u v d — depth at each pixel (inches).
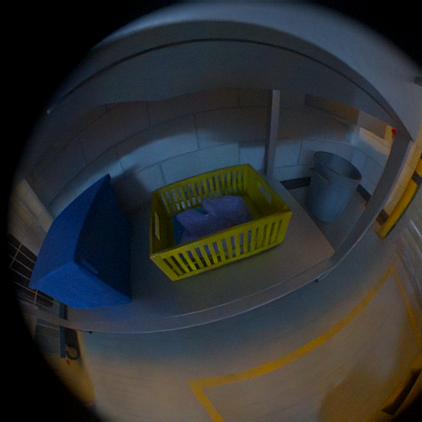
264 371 16.10
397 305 18.86
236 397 12.18
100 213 12.20
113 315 13.19
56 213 11.55
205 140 24.03
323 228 34.10
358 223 13.95
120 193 22.80
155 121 16.54
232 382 14.53
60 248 5.86
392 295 21.08
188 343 18.96
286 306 23.74
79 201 10.95
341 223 35.20
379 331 16.50
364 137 30.97
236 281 18.80
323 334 19.60
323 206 32.11
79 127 6.53
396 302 19.49
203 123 21.09
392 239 29.90
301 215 25.63
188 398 10.70
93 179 16.20
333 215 32.94
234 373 15.85
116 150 16.00
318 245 21.96
